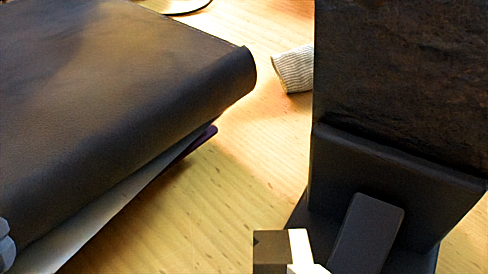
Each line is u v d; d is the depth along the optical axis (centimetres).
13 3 29.4
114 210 18.4
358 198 15.1
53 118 17.1
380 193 15.2
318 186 17.4
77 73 20.0
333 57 11.7
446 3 8.4
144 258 19.2
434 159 13.1
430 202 14.0
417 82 10.8
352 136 14.0
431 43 9.5
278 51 34.9
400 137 13.1
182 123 19.3
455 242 19.6
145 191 22.6
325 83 12.9
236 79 21.3
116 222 20.9
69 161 15.3
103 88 18.8
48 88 19.0
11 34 24.5
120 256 19.2
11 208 13.7
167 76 19.6
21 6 28.6
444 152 12.5
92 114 17.3
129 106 17.8
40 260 16.1
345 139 13.9
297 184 23.1
